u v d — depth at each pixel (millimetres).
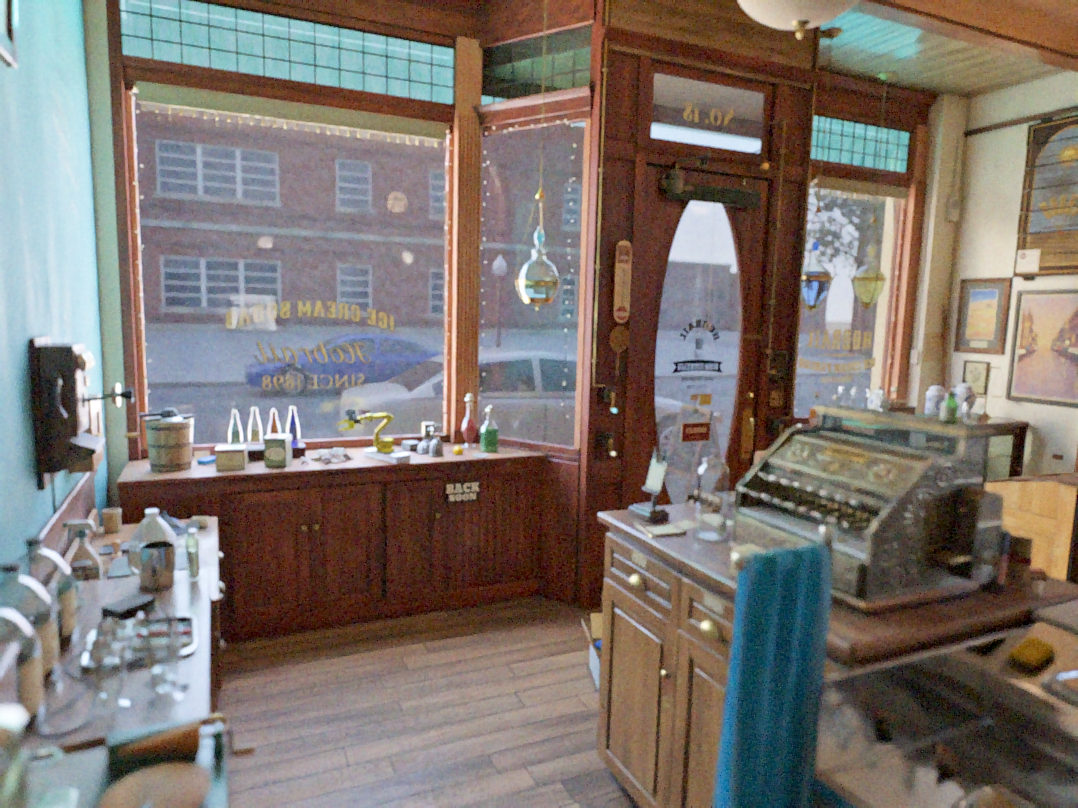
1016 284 5872
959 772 1610
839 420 2389
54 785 1342
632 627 2549
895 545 1842
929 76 5675
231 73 3962
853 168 5930
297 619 4013
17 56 2203
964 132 6213
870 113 5938
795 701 1596
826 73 5610
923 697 1700
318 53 4404
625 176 4207
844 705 1587
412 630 4099
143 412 4031
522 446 4613
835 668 1705
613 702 2689
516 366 7822
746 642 1504
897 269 6335
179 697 1709
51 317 2695
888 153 6450
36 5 2615
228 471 3810
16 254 2238
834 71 5614
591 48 4106
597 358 4252
